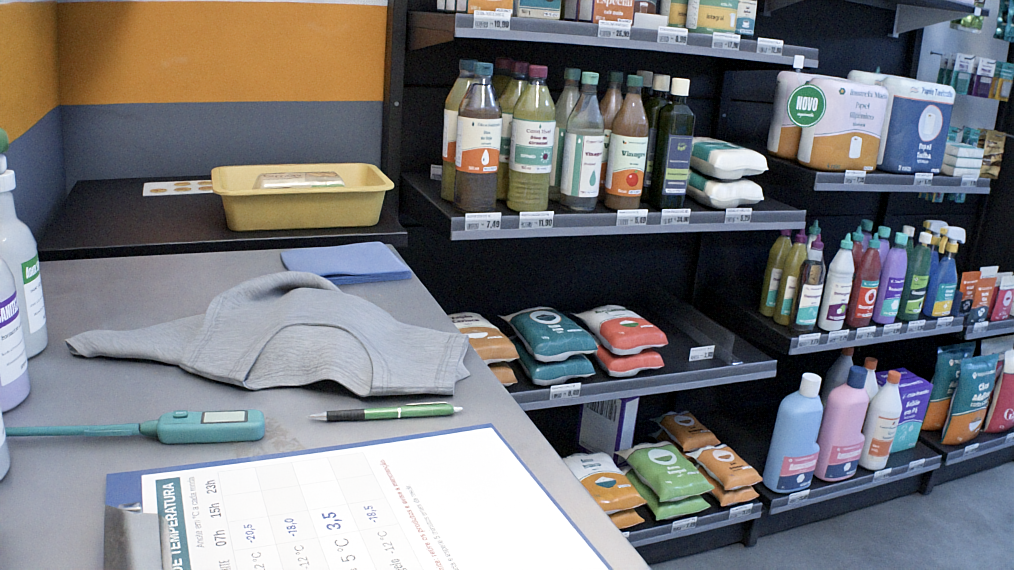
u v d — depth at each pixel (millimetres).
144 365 760
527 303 1928
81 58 1420
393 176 1673
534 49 1714
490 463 641
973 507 2090
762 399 2343
